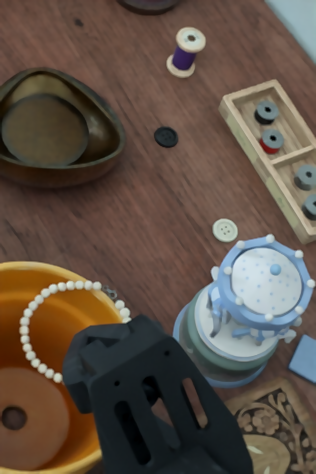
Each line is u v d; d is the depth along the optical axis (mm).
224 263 675
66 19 890
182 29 858
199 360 735
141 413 413
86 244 786
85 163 754
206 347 724
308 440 679
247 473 454
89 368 413
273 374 769
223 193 838
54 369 703
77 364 456
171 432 510
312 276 819
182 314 769
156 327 414
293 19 951
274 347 738
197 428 450
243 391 756
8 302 648
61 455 678
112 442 411
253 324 663
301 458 671
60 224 789
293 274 677
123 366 400
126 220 805
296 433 680
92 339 502
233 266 676
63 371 454
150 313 770
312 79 923
